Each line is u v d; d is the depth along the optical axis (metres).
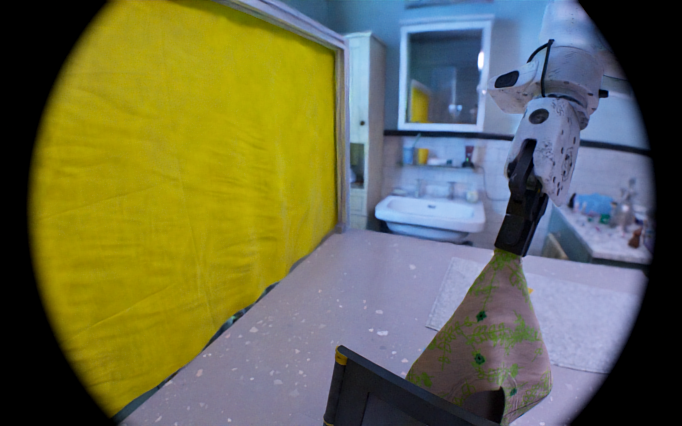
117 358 0.407
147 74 0.403
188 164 0.505
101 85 0.340
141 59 0.388
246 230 0.673
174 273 0.492
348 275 0.848
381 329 0.630
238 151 0.621
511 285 0.293
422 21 1.348
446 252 0.979
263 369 0.525
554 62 0.267
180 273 0.506
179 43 0.444
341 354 0.352
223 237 0.614
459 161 1.637
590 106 0.273
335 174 1.128
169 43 0.427
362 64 1.378
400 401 0.302
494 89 0.332
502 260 0.300
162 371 0.481
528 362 0.306
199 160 0.528
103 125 0.354
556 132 0.249
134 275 0.424
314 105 0.898
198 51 0.481
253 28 0.598
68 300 0.335
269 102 0.683
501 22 1.324
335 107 1.043
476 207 1.522
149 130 0.422
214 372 0.512
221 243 0.612
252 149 0.669
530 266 0.868
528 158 0.266
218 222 0.596
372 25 1.599
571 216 1.254
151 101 0.418
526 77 0.296
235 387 0.483
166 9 0.406
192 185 0.519
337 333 0.621
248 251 0.687
